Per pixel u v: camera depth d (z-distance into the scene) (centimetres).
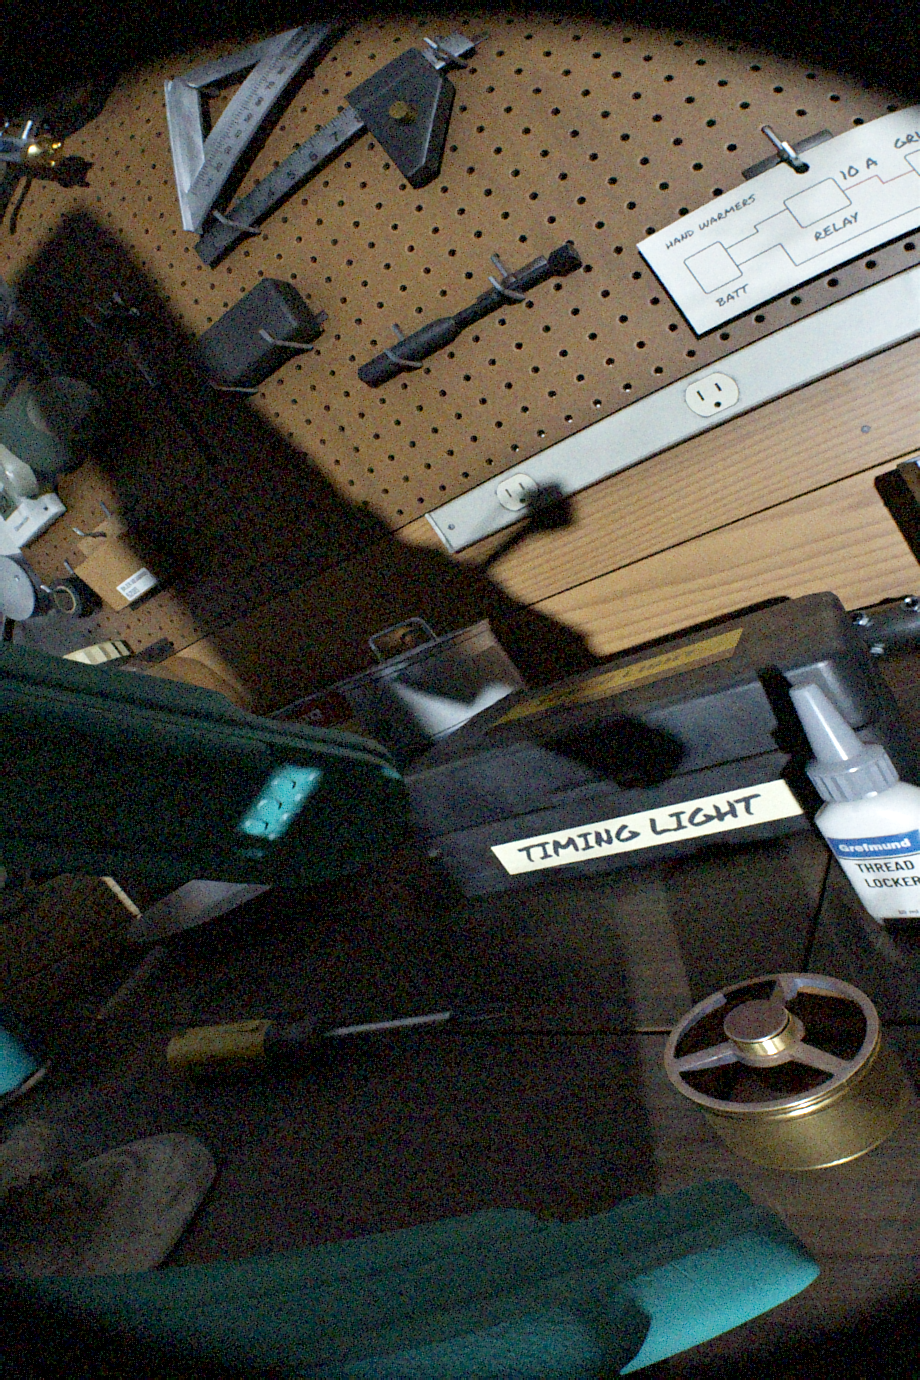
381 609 71.9
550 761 31.7
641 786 29.5
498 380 56.2
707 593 57.2
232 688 87.1
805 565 53.0
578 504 58.3
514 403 56.6
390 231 53.8
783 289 43.3
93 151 60.8
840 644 26.5
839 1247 12.0
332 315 59.4
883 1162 13.6
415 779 35.1
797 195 40.4
